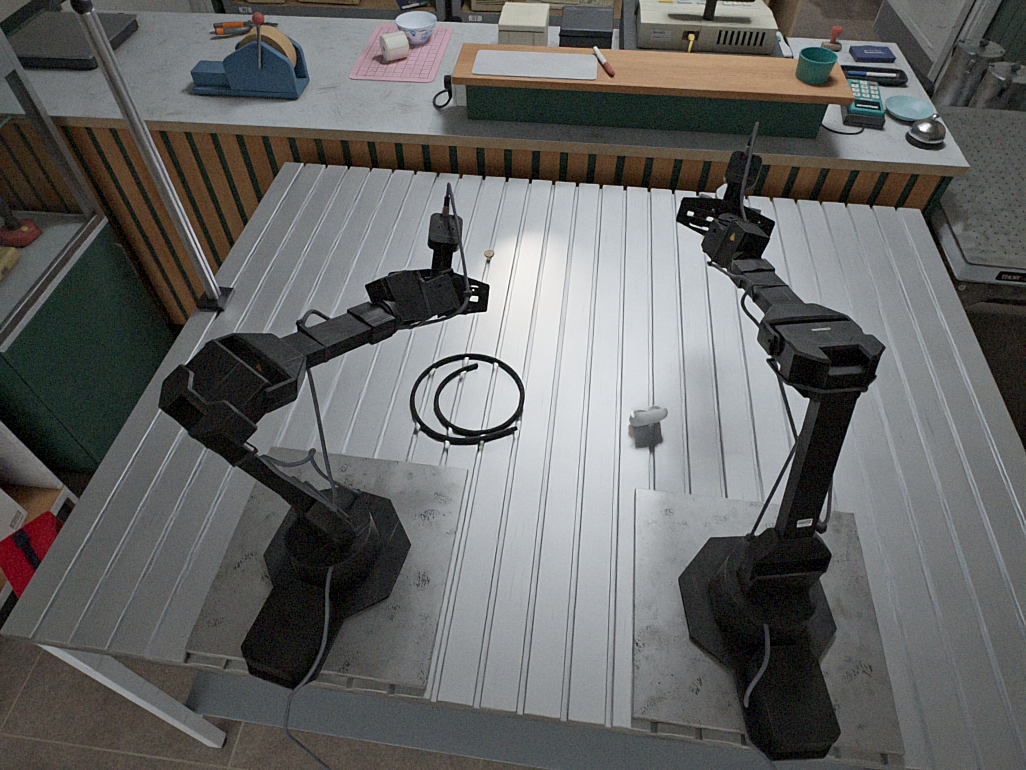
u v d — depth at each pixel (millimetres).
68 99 1784
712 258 934
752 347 1274
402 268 1427
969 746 834
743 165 993
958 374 1227
